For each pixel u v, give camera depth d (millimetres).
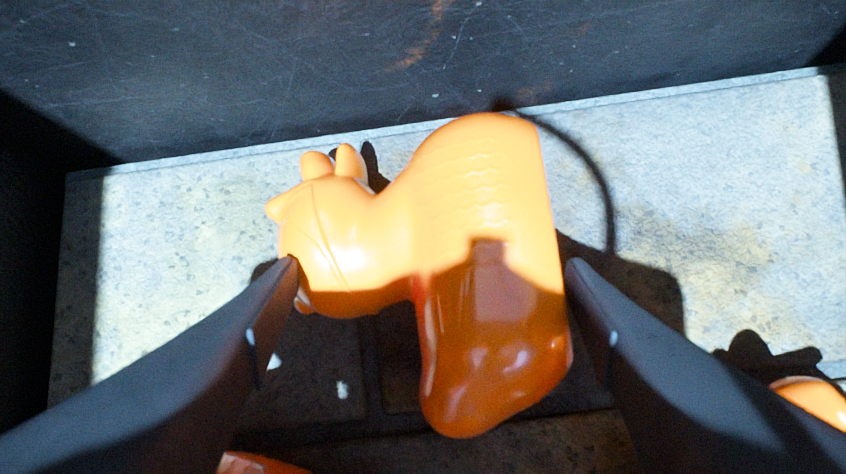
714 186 206
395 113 226
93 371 203
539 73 210
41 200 222
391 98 215
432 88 211
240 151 229
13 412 194
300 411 193
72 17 154
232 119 216
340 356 198
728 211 203
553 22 181
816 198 202
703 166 208
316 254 159
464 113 233
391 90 209
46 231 222
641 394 104
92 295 211
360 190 173
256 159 223
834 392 147
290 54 181
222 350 111
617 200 207
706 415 91
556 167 212
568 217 206
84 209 222
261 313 127
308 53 182
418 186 153
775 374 189
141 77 184
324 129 232
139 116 206
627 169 210
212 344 112
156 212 219
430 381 147
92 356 205
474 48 190
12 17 152
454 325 138
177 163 229
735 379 100
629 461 181
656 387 100
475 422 145
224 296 207
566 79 216
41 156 225
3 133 206
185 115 209
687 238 201
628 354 113
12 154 210
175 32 165
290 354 199
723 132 212
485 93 219
